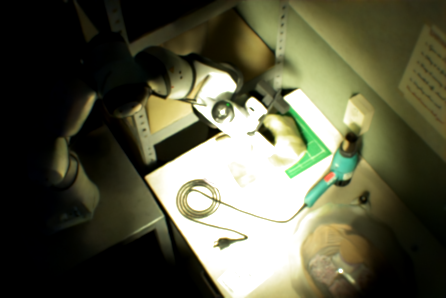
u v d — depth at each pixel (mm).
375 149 1884
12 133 3146
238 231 1851
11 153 3081
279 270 1782
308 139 2016
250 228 1855
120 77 1388
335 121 2027
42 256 1814
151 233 2831
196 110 1739
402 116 1663
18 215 1887
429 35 1397
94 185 1916
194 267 2625
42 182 1555
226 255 1810
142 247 2795
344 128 1995
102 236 1843
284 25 1963
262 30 2173
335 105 1971
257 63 2132
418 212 1845
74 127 1495
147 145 2013
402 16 1451
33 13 2854
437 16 1346
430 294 1734
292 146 1911
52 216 1811
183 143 2414
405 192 1854
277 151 1979
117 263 2757
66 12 2166
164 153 2391
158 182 1947
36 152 1551
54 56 3166
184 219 1876
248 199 1907
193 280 2594
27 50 3443
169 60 1451
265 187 1928
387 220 1858
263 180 1921
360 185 1924
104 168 1969
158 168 2166
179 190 1922
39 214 1822
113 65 1396
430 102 1519
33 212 1881
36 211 1832
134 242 2809
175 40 2028
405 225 1848
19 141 3119
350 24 1662
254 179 1925
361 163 1967
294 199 1904
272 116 1962
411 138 1678
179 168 1972
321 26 1802
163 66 1435
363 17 1593
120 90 1376
